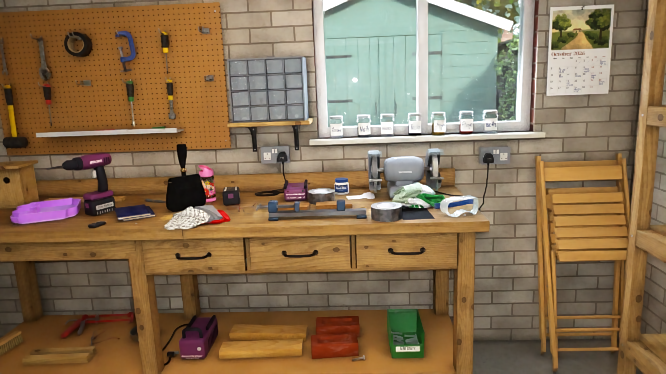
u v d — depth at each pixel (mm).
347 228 1874
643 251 1636
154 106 2470
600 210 2341
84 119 2498
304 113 2305
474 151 2474
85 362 2220
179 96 2455
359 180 2494
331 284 2649
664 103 2185
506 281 2606
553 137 2444
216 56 2408
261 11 2378
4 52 2446
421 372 2051
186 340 2195
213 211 1993
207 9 2365
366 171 2483
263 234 1892
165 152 2538
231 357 2204
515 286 2610
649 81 1527
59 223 2047
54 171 2583
